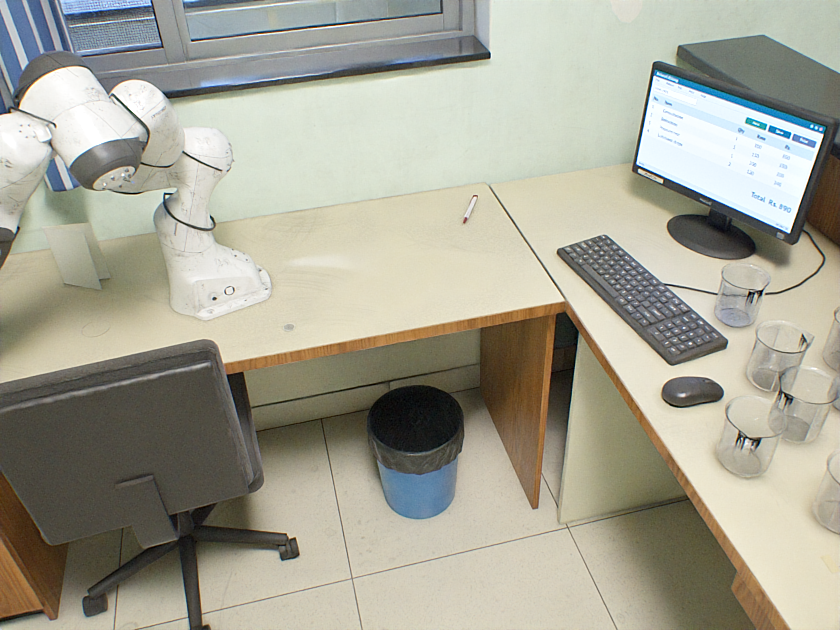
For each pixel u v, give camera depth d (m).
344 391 2.382
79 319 1.631
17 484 1.363
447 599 1.905
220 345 1.543
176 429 1.398
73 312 1.652
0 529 1.674
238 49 1.848
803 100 1.624
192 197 1.481
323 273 1.736
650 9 1.883
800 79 1.718
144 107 1.187
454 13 1.922
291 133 1.849
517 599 1.898
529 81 1.919
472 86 1.890
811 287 1.623
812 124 1.449
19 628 1.886
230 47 1.840
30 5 1.529
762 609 1.102
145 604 1.925
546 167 2.083
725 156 1.626
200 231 1.541
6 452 1.306
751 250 1.732
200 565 2.011
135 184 1.428
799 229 1.549
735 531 1.144
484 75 1.880
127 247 1.858
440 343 2.330
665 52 1.963
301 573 1.980
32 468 1.349
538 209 1.929
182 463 1.463
